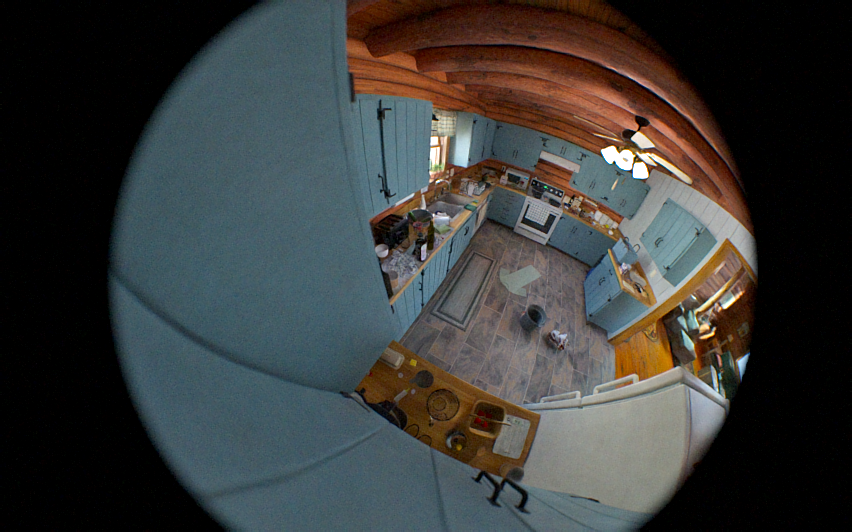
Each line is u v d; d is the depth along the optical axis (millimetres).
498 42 366
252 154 80
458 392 804
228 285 102
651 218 1401
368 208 1007
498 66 687
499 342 1903
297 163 122
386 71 738
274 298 159
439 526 62
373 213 1068
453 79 1204
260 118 68
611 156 764
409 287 1408
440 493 126
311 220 170
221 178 66
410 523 58
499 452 571
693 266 603
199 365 53
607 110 683
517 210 3077
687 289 679
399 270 1334
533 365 1701
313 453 88
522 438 607
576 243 2742
